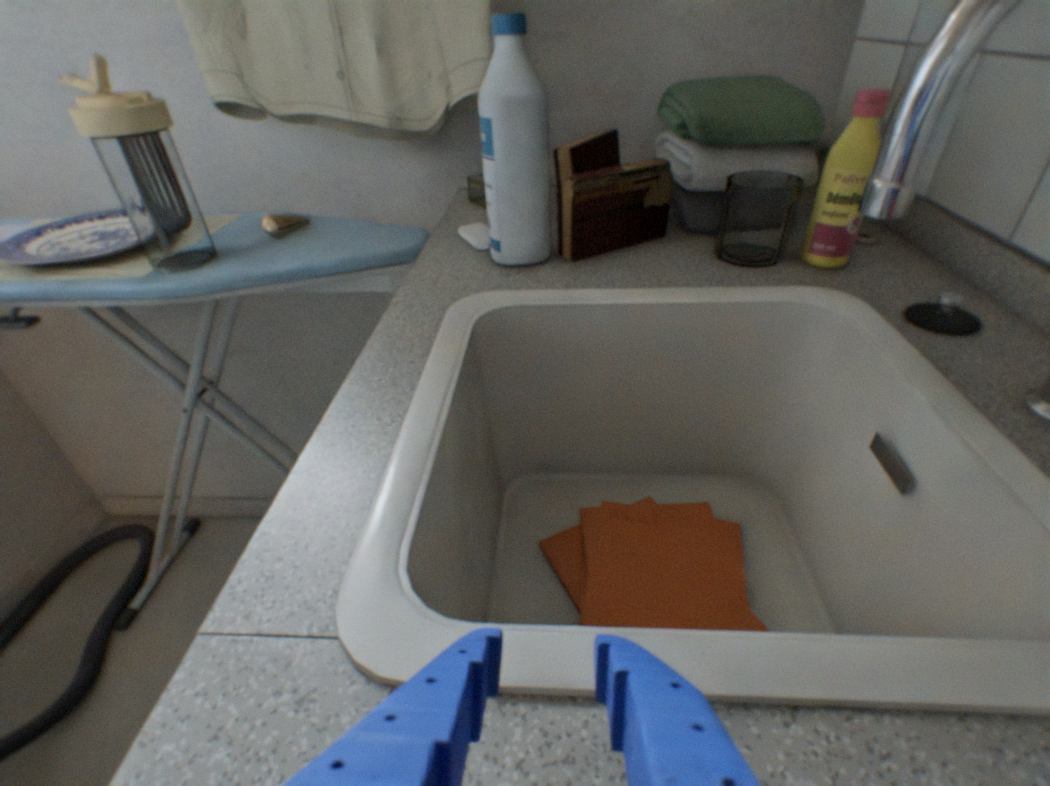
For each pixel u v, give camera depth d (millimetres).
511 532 611
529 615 526
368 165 948
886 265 604
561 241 657
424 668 84
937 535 376
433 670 84
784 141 640
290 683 252
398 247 780
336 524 330
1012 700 227
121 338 929
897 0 692
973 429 365
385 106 777
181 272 738
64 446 1423
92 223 896
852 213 565
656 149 904
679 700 78
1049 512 305
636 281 600
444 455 397
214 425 1345
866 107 518
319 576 300
